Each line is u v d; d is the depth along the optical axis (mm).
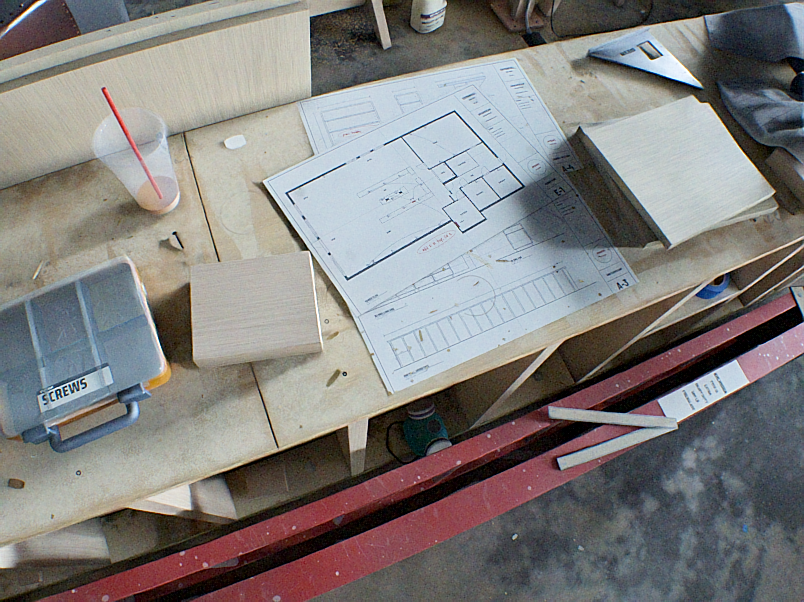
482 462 1604
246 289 744
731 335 1415
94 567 1334
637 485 1643
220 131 899
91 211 818
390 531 1042
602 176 920
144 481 664
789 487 1667
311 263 775
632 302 825
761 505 1638
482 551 1534
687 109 961
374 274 808
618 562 1543
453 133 932
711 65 1077
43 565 1061
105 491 654
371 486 1079
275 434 704
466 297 806
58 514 636
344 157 893
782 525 1613
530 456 1656
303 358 749
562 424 1667
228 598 935
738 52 1104
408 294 801
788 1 2835
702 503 1631
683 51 1086
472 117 950
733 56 1099
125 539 1432
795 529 1610
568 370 1741
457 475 1584
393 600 1462
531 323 797
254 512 1496
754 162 972
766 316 1471
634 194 866
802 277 2019
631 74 1038
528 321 798
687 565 1549
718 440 1720
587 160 933
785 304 1507
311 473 1554
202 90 821
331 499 1053
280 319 730
